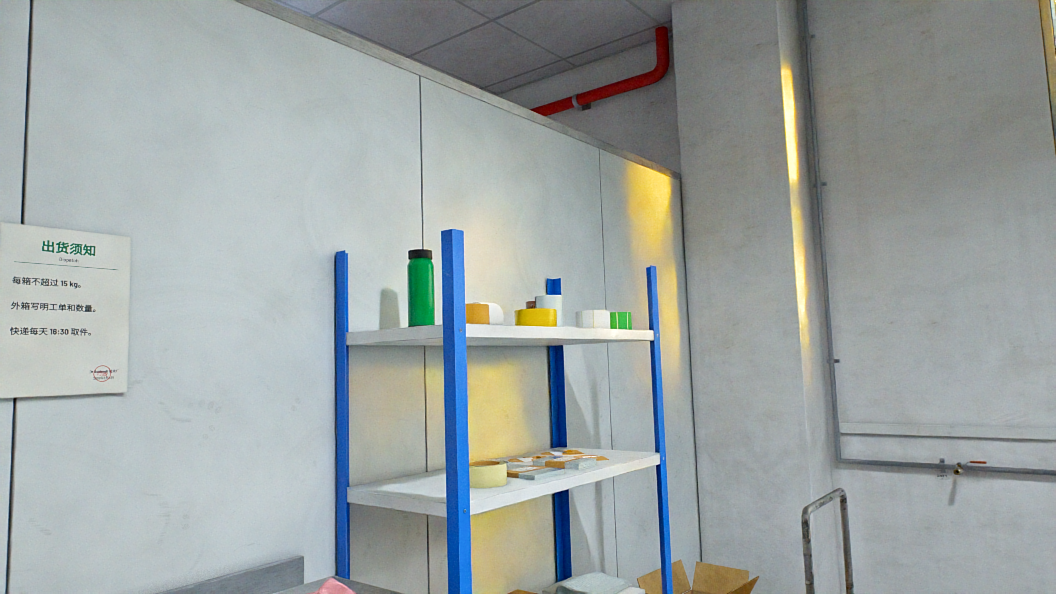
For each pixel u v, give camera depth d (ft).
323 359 5.552
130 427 4.401
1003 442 8.957
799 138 10.405
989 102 9.273
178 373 4.661
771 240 9.962
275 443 5.165
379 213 6.132
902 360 9.725
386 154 6.255
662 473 6.923
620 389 8.996
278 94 5.445
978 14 9.411
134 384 4.441
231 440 4.905
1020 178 9.014
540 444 7.610
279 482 5.163
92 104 4.394
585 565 8.062
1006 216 9.082
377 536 5.810
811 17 10.780
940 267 9.509
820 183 10.443
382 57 6.302
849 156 10.316
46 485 4.024
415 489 5.359
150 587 4.410
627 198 9.574
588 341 6.746
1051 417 8.671
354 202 5.929
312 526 5.344
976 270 9.250
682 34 11.027
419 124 6.608
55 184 4.195
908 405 9.647
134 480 4.392
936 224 9.569
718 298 10.399
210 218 4.928
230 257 5.019
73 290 4.191
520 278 7.593
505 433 7.177
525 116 7.900
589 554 8.142
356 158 5.987
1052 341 8.710
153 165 4.654
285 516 5.176
